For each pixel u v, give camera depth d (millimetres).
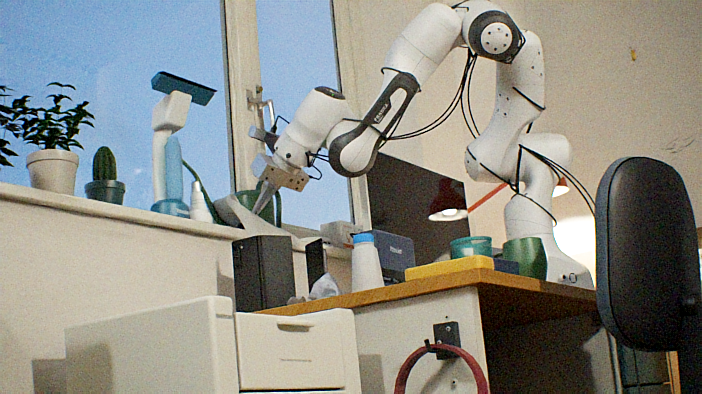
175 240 1844
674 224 1712
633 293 1601
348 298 1661
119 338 1376
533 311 2034
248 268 1863
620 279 1595
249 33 2494
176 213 1920
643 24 2777
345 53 2923
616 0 2841
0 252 1486
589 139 2828
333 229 2456
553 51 2944
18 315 1488
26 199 1536
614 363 2146
